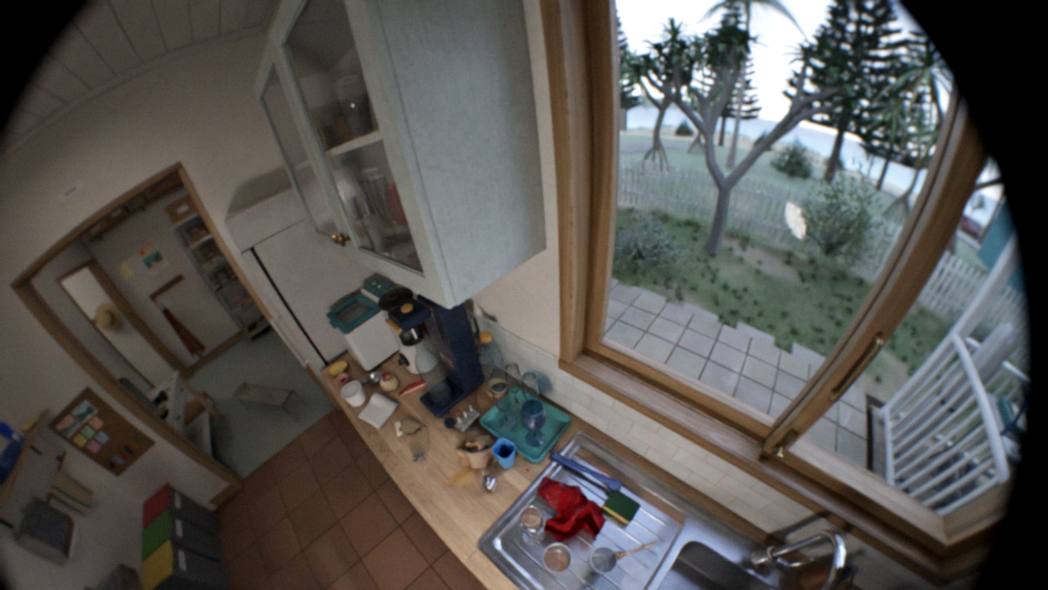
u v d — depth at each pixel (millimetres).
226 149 1111
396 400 1216
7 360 509
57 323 752
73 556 595
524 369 1107
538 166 547
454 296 549
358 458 2053
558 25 327
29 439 549
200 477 1657
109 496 1067
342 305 1340
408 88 314
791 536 535
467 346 1031
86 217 709
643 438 818
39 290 980
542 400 1071
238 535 1646
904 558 261
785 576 501
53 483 659
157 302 2723
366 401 1237
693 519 693
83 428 937
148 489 1351
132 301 2458
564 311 760
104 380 1016
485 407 1121
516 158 499
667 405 713
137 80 608
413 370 1283
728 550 604
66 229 645
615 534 724
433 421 1110
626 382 792
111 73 474
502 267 607
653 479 805
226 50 833
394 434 1091
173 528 1236
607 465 874
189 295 3029
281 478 1988
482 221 515
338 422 2333
